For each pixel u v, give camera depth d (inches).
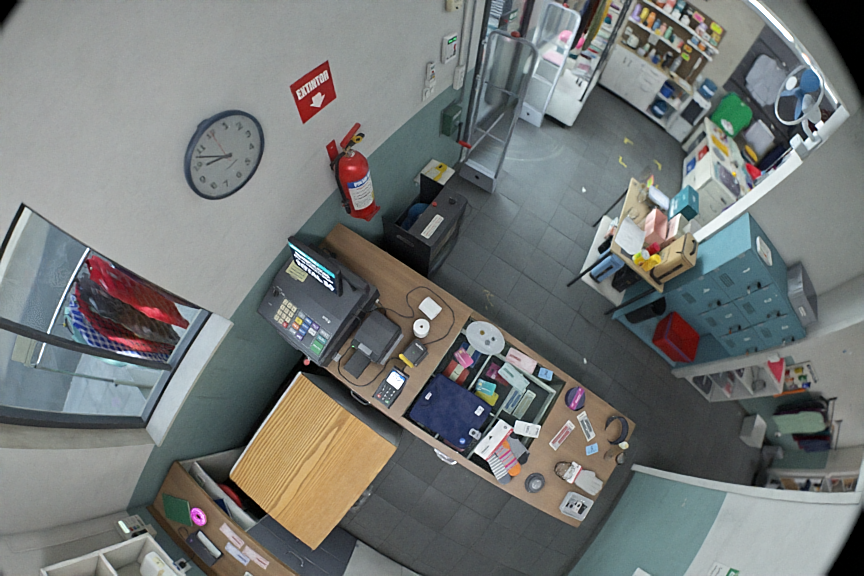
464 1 42.37
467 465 48.38
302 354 87.15
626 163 113.25
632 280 77.14
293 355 81.65
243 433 77.26
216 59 19.62
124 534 29.08
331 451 53.98
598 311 93.17
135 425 38.67
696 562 29.42
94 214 17.42
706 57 70.84
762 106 60.83
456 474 79.90
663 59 88.02
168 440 44.64
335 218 61.12
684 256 51.62
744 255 36.69
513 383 52.35
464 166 101.73
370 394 52.06
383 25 34.05
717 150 84.29
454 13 43.54
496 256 98.68
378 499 77.81
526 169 109.46
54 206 12.59
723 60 63.24
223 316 45.91
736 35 44.06
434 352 54.08
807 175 17.78
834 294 20.02
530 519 74.76
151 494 43.72
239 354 56.37
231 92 24.11
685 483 50.78
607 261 76.64
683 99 100.57
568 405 50.12
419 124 65.48
